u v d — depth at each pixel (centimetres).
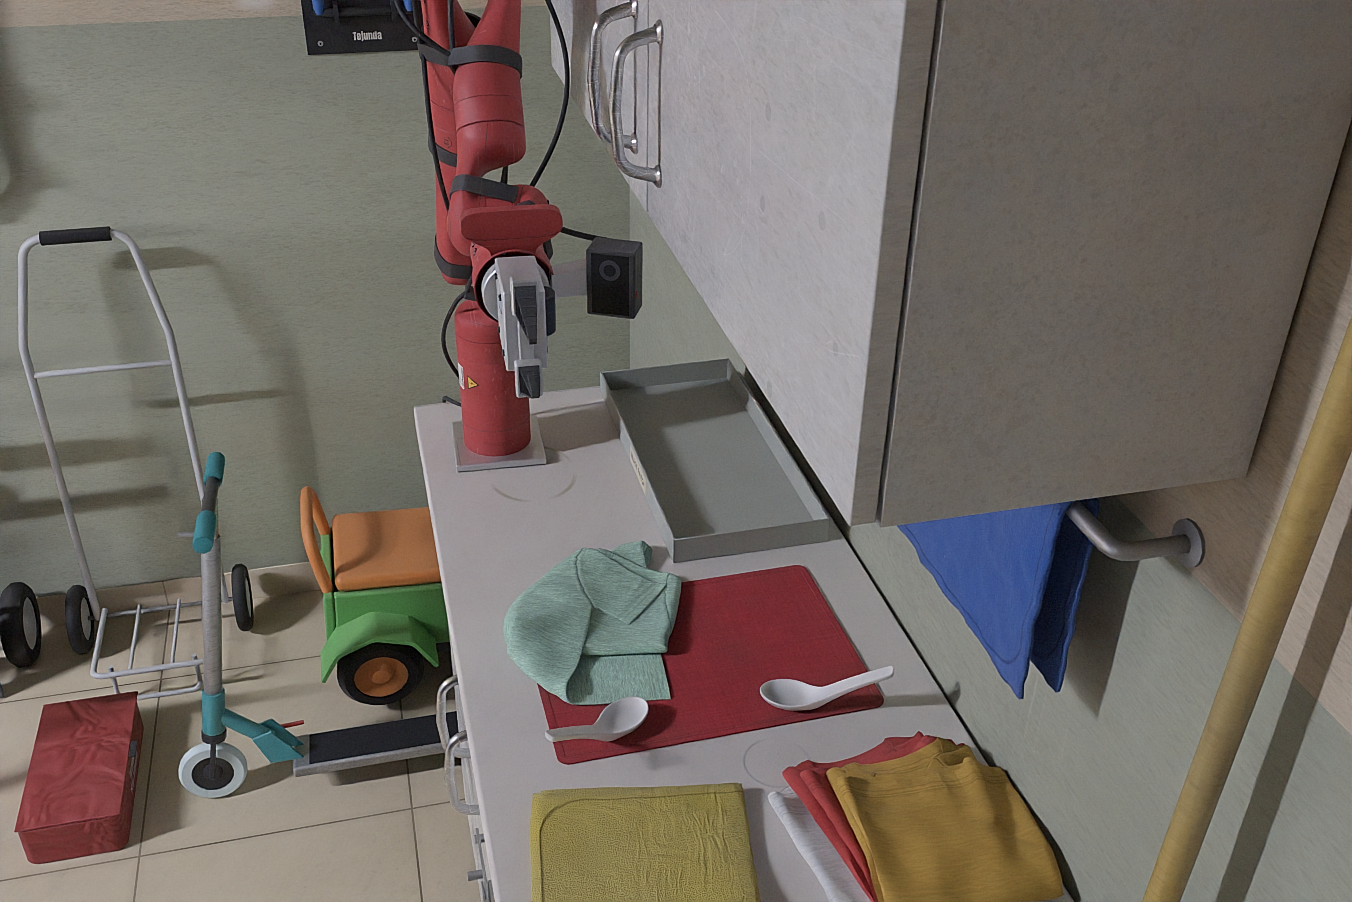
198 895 222.3
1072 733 112.6
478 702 134.9
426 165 251.8
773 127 84.1
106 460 266.6
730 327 99.5
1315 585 80.6
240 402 267.5
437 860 229.7
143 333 254.8
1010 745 124.6
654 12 111.3
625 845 117.7
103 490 269.9
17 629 261.6
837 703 135.4
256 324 259.7
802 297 82.4
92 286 247.5
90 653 275.4
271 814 238.1
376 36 236.7
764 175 87.0
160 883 224.3
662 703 134.9
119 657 274.5
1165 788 99.5
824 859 115.8
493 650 142.1
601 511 165.6
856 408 75.4
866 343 72.7
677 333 238.8
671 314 241.7
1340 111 72.1
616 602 147.5
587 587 148.9
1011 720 123.8
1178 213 72.9
